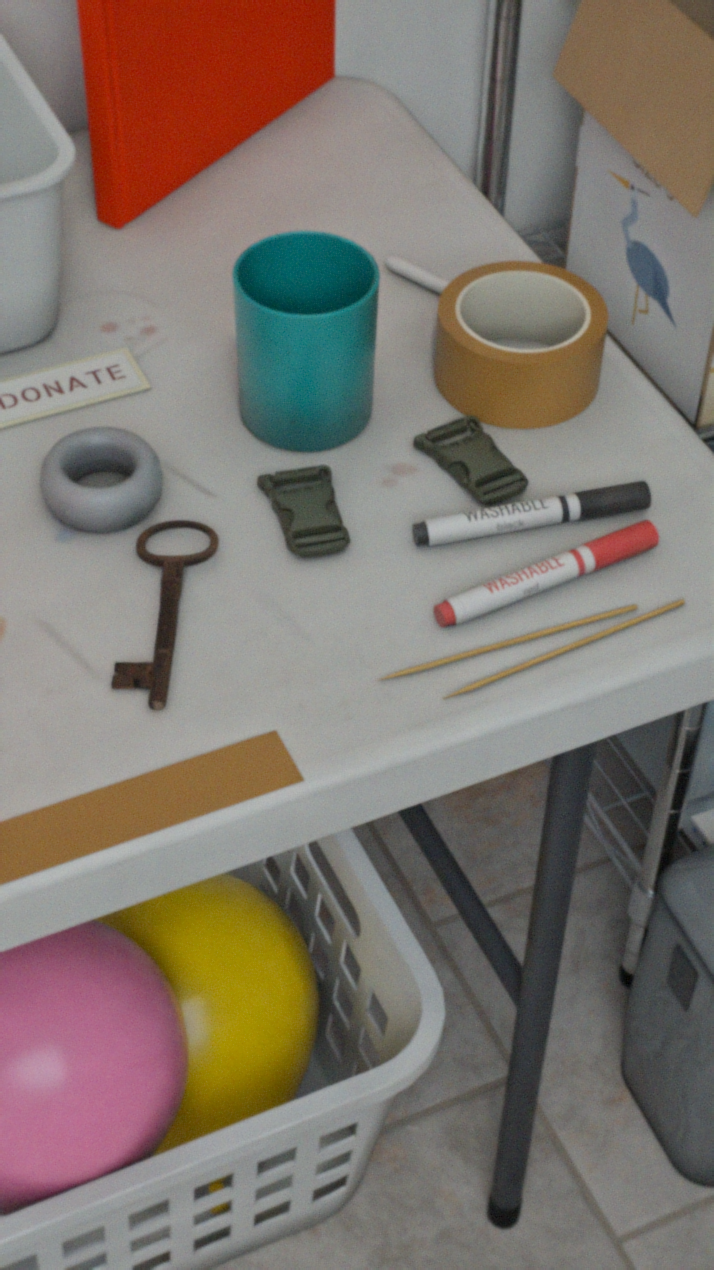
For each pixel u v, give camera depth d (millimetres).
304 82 1369
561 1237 1575
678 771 1523
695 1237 1577
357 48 1428
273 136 1346
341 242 1093
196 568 1047
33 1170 1298
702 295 1350
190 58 1246
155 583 1038
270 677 992
